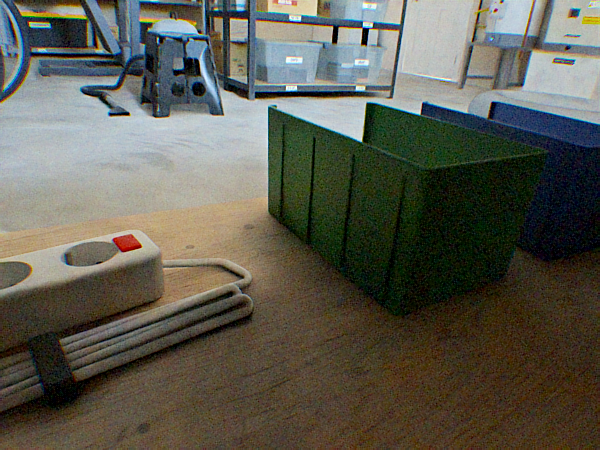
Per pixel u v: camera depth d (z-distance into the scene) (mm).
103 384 251
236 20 5505
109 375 258
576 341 319
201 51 2089
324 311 333
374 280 345
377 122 516
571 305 364
